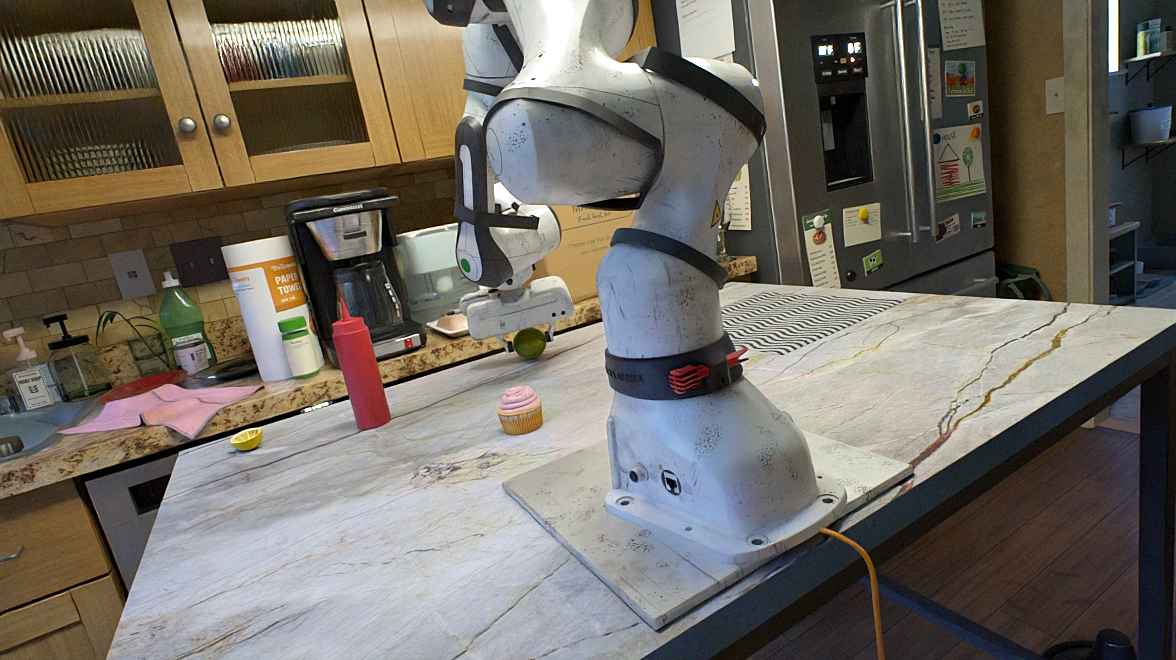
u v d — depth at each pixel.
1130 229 3.292
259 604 0.532
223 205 1.587
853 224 1.657
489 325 1.117
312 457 0.869
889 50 1.660
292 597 0.533
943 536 1.793
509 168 0.472
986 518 1.837
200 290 1.580
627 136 0.465
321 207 1.187
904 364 0.804
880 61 1.647
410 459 0.794
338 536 0.626
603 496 0.589
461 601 0.485
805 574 0.466
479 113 0.824
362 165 1.423
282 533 0.656
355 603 0.508
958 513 1.885
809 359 0.890
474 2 0.669
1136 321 0.803
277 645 0.473
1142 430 0.852
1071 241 2.122
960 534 1.788
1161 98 4.148
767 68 1.503
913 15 1.695
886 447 0.600
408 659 0.431
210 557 0.632
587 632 0.425
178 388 1.255
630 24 0.567
